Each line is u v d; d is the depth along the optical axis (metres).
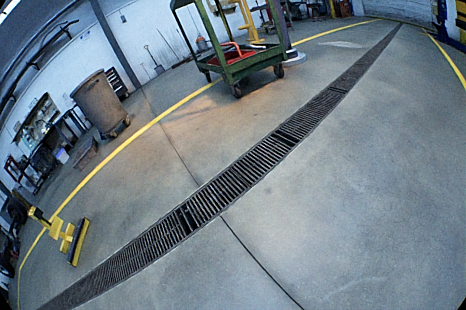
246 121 0.838
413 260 0.174
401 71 0.709
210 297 0.321
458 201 0.148
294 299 0.263
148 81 4.289
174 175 0.726
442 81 0.458
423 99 0.473
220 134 0.832
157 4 3.246
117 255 0.490
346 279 0.247
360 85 0.744
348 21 3.222
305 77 1.002
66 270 0.441
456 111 0.293
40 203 1.559
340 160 0.489
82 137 3.224
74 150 2.608
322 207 0.408
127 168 0.943
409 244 0.210
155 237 0.513
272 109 0.840
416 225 0.227
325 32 2.150
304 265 0.318
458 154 0.216
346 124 0.587
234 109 0.973
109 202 0.755
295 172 0.527
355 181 0.416
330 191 0.431
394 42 1.197
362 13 4.787
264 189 0.524
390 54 0.951
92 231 0.625
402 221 0.262
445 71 0.491
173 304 0.317
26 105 1.927
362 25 2.425
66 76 2.641
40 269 0.438
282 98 0.889
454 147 0.243
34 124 2.321
